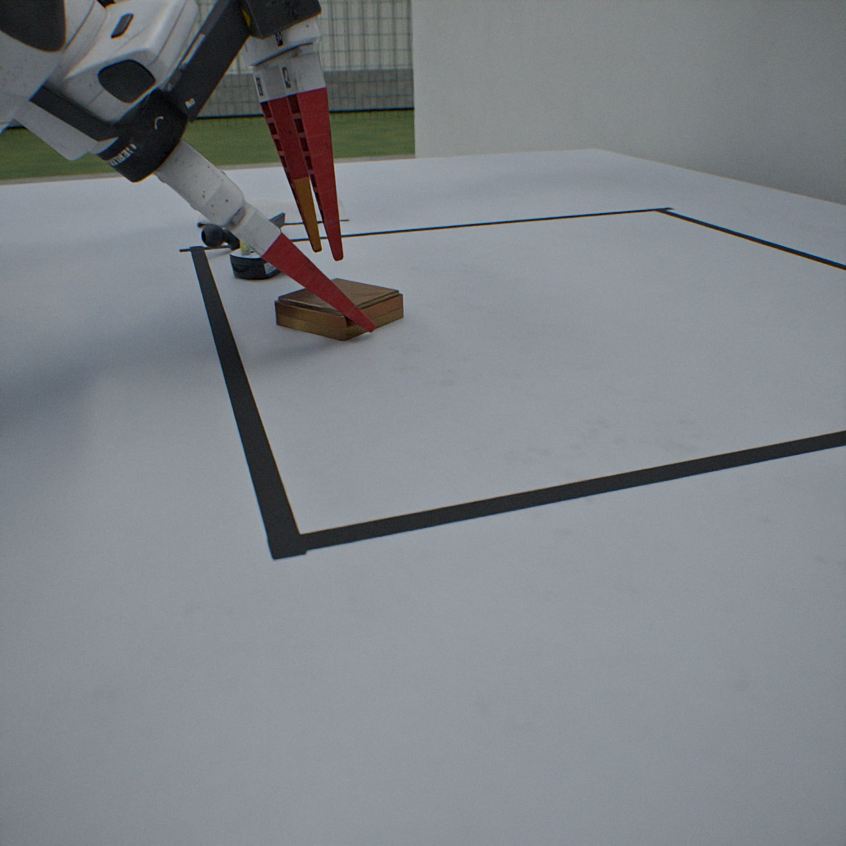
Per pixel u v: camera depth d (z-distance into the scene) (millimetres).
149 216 1115
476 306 713
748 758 263
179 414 517
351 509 409
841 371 564
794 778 256
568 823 243
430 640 319
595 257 864
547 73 2046
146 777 261
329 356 607
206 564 367
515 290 756
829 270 804
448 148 2797
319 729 278
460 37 2552
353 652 313
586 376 563
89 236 1006
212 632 325
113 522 401
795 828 239
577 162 1520
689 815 244
